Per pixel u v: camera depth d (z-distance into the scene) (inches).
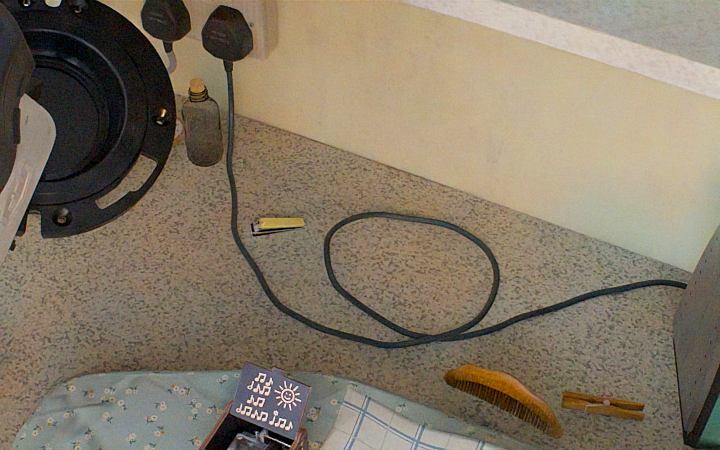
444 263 39.28
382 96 40.53
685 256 38.97
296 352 36.27
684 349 33.85
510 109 38.04
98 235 39.87
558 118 37.30
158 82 27.01
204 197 41.42
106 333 36.62
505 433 34.16
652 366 36.14
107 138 26.75
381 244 39.88
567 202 39.90
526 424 34.41
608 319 37.57
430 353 36.37
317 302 37.84
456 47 37.21
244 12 38.99
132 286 38.15
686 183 36.60
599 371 35.96
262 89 43.35
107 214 25.40
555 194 39.90
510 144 39.21
